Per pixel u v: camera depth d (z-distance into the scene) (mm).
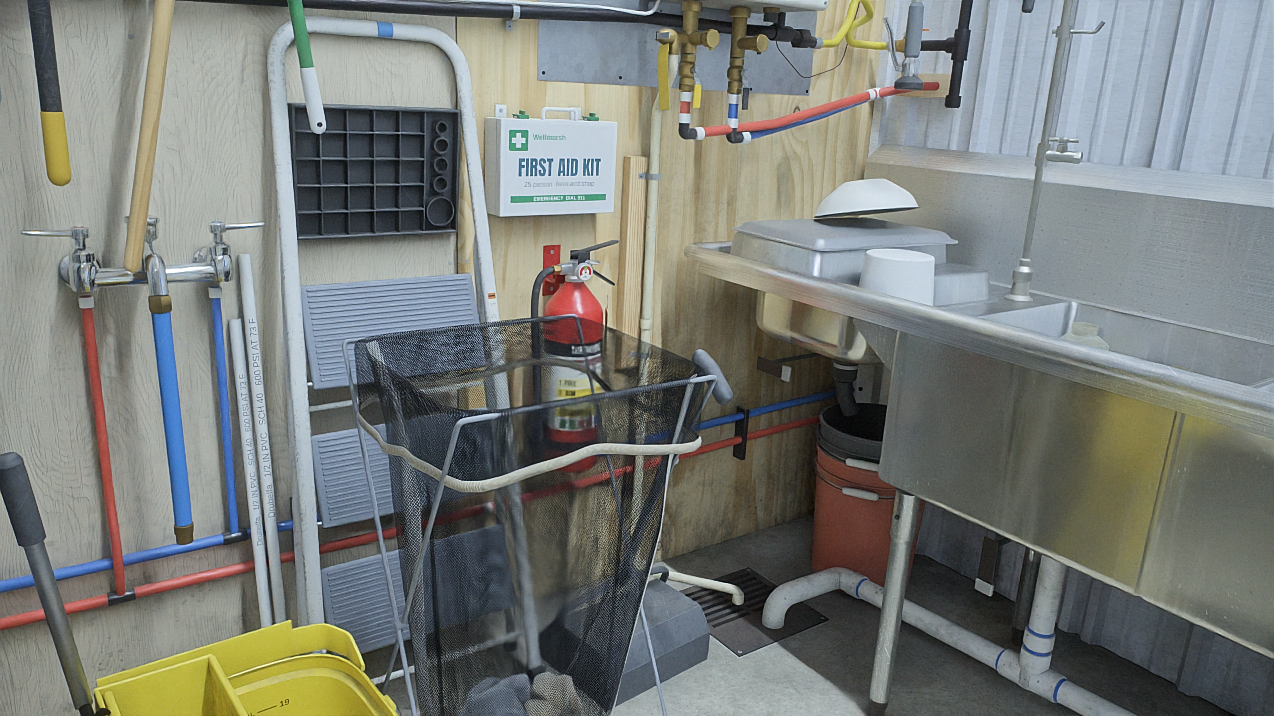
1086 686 2045
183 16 1517
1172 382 1282
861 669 2064
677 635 1998
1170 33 1913
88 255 1442
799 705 1930
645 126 2109
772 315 2084
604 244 1993
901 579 1794
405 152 1770
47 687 1659
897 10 2451
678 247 2256
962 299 1947
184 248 1607
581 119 2006
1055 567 1796
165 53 1348
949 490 1660
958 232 2274
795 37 2132
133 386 1616
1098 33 2033
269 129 1639
